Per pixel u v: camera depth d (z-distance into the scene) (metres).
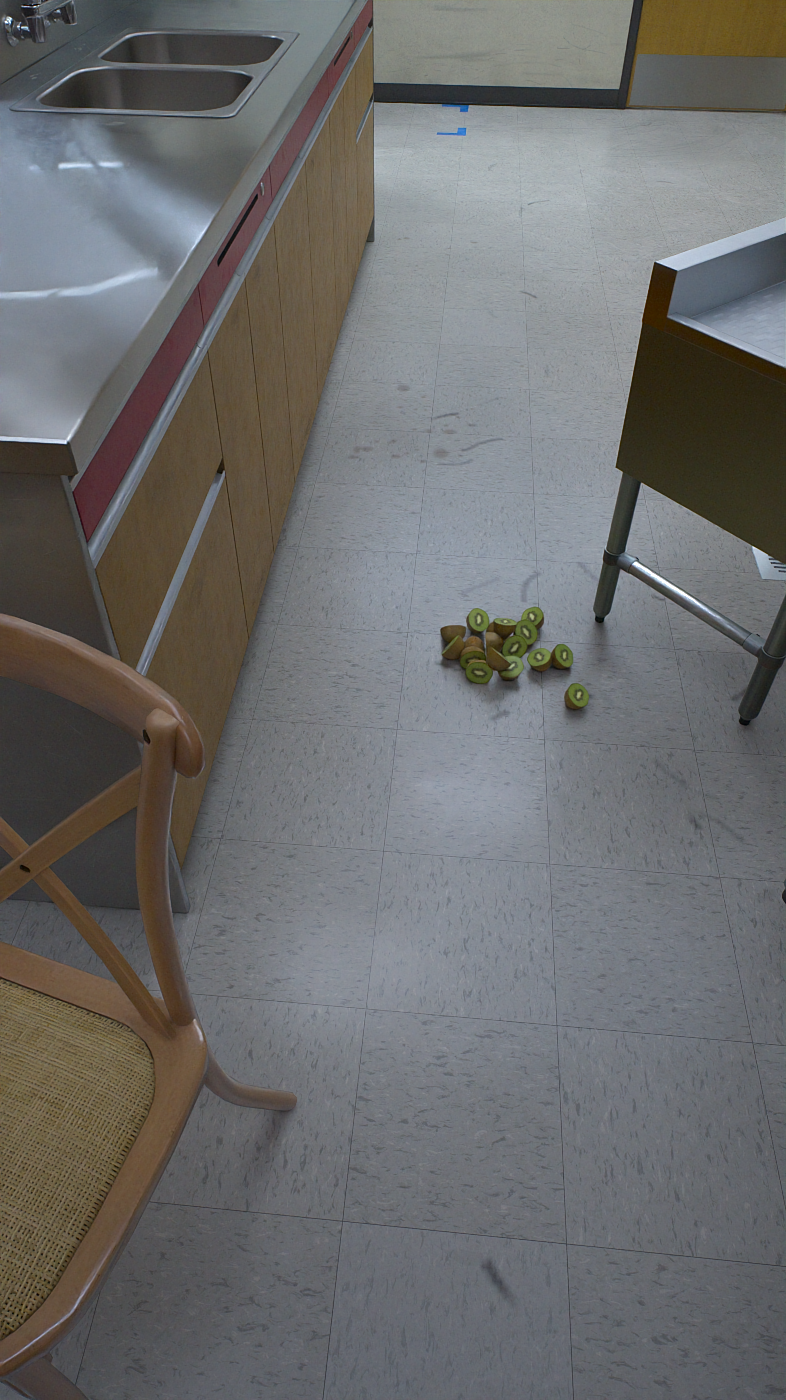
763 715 1.903
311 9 2.575
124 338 1.070
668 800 1.744
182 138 1.659
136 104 2.102
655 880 1.617
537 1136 1.311
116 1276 1.186
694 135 4.991
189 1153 1.292
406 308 3.351
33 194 1.433
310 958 1.506
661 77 5.251
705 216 4.071
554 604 2.155
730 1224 1.233
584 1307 1.165
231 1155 1.291
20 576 1.040
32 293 1.161
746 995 1.465
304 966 1.496
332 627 2.092
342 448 2.651
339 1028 1.422
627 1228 1.229
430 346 3.129
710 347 1.525
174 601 1.365
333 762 1.806
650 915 1.567
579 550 2.307
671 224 3.996
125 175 1.504
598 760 1.814
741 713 1.854
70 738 1.243
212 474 1.531
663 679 1.978
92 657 0.730
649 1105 1.343
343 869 1.629
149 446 1.237
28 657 0.772
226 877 1.616
